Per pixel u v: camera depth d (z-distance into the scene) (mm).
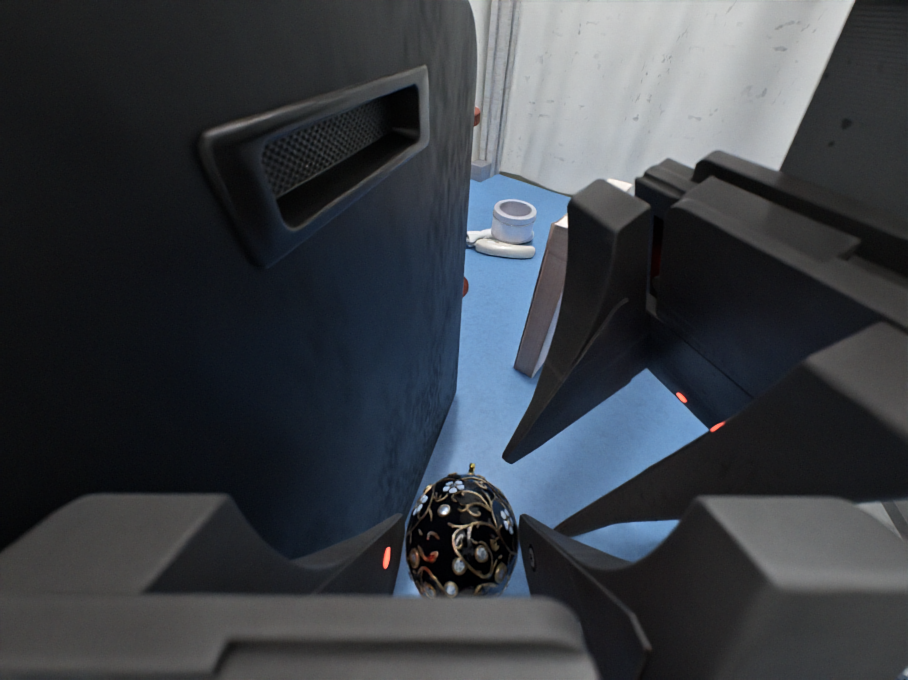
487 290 492
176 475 57
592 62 592
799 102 469
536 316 321
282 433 83
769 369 76
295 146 73
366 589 88
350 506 141
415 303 155
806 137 61
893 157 53
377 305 117
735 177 69
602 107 630
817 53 438
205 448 62
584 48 587
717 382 101
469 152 178
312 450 99
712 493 75
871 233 54
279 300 70
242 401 68
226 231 55
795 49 457
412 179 118
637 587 52
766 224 61
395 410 168
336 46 68
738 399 96
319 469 106
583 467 310
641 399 367
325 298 86
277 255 65
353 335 106
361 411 127
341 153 89
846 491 52
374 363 127
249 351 66
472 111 165
